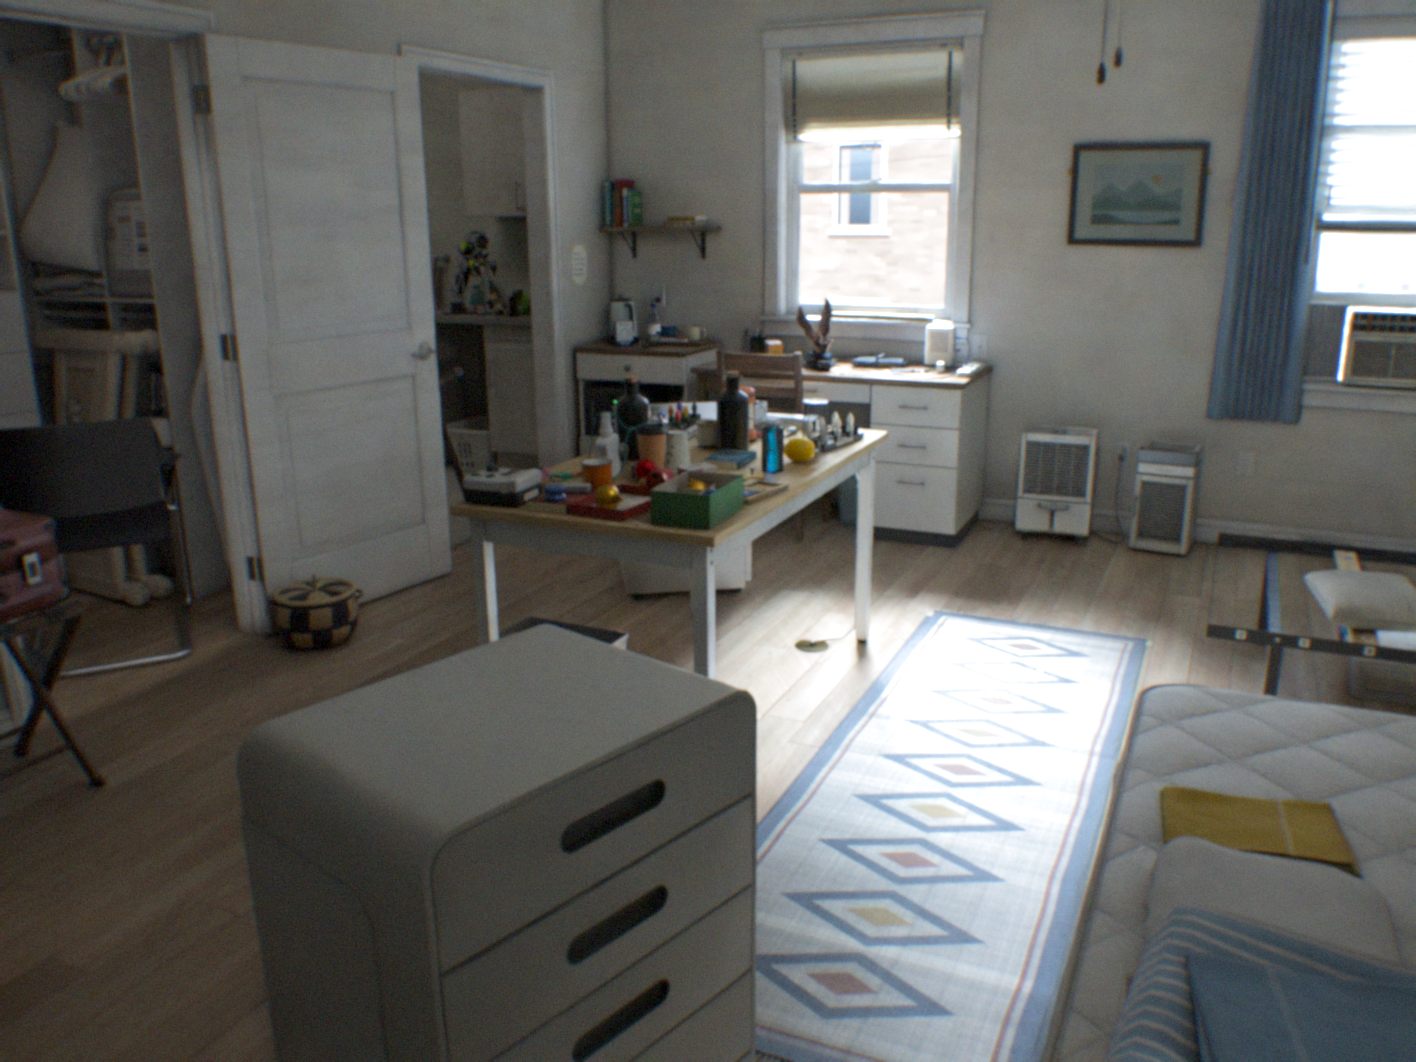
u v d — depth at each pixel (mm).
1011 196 5138
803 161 5637
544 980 1263
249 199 3757
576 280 5779
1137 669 3734
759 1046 2057
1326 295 4777
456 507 2914
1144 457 4906
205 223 3734
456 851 1132
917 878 2575
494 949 1196
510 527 2914
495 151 6303
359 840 1175
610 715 1374
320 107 3931
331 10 4075
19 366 4272
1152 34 4731
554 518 2796
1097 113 4899
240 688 3649
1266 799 1661
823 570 4802
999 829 2777
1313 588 3280
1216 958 1012
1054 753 3159
